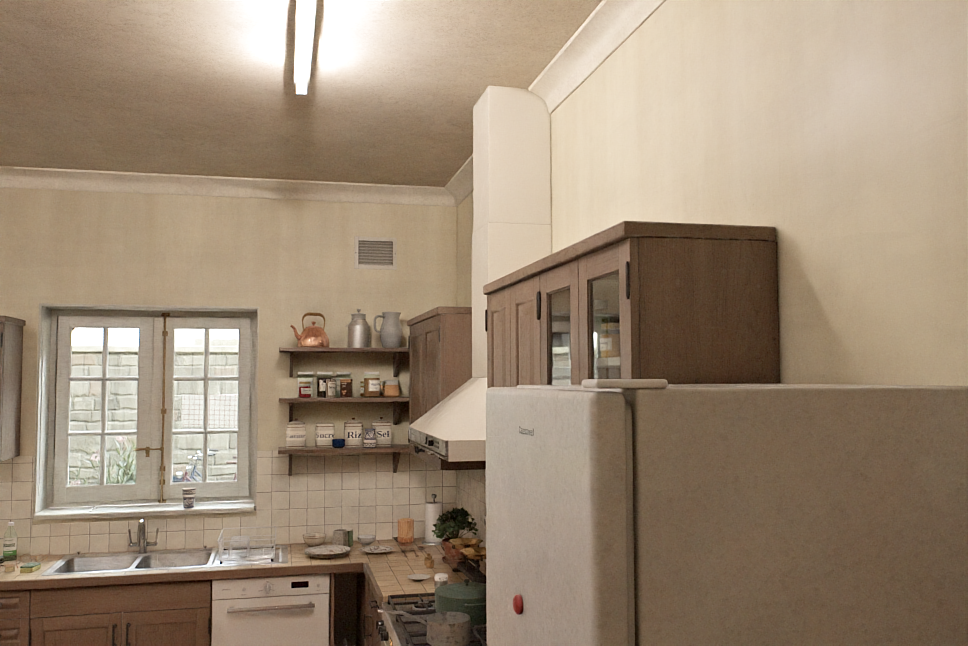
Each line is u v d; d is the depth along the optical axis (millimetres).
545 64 3220
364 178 5051
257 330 5078
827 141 1714
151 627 4301
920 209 1461
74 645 4212
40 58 3143
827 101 1715
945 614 1206
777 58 1891
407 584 4043
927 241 1444
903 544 1197
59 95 3554
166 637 4309
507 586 1501
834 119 1692
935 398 1223
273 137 4185
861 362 1606
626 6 2631
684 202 2324
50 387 5007
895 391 1209
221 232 5064
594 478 1103
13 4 2689
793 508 1162
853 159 1635
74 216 4886
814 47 1759
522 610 1401
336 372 5093
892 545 1193
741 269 1854
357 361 5200
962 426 1230
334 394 4947
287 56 3132
